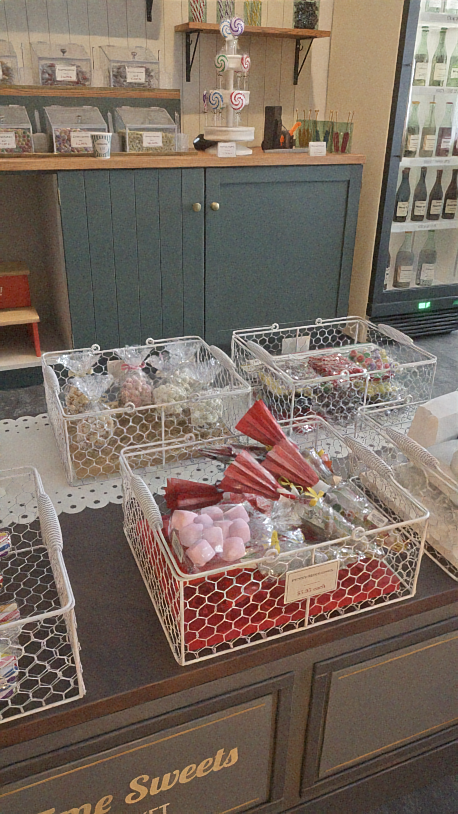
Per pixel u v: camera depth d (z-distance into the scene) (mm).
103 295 2510
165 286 2594
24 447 1247
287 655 825
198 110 2859
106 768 776
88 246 2409
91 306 2511
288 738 893
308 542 865
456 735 1095
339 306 2964
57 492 1109
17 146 2291
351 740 964
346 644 864
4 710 696
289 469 933
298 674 851
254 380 1448
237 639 815
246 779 901
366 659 897
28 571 924
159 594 864
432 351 3064
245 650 799
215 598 840
